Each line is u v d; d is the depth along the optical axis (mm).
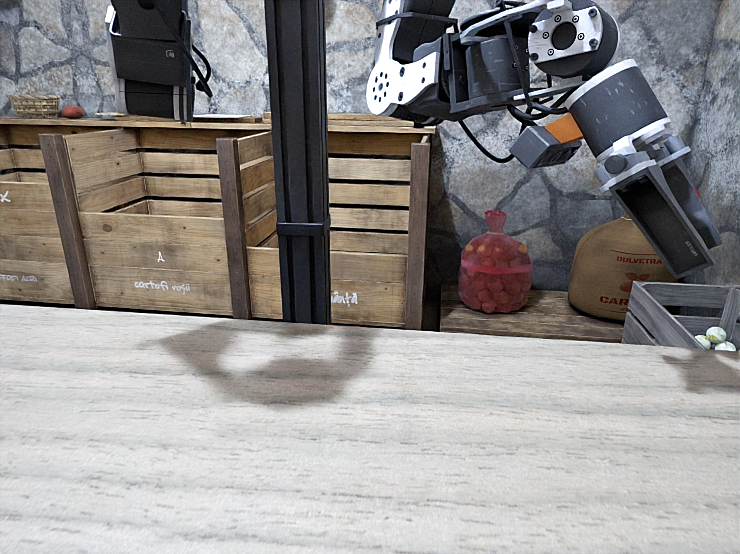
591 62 377
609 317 1967
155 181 2338
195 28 2162
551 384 355
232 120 2113
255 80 2203
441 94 499
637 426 312
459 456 284
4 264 2026
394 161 2156
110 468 272
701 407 331
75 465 274
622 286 1897
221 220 1830
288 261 686
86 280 1965
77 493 255
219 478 266
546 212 2227
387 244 2290
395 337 420
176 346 401
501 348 404
